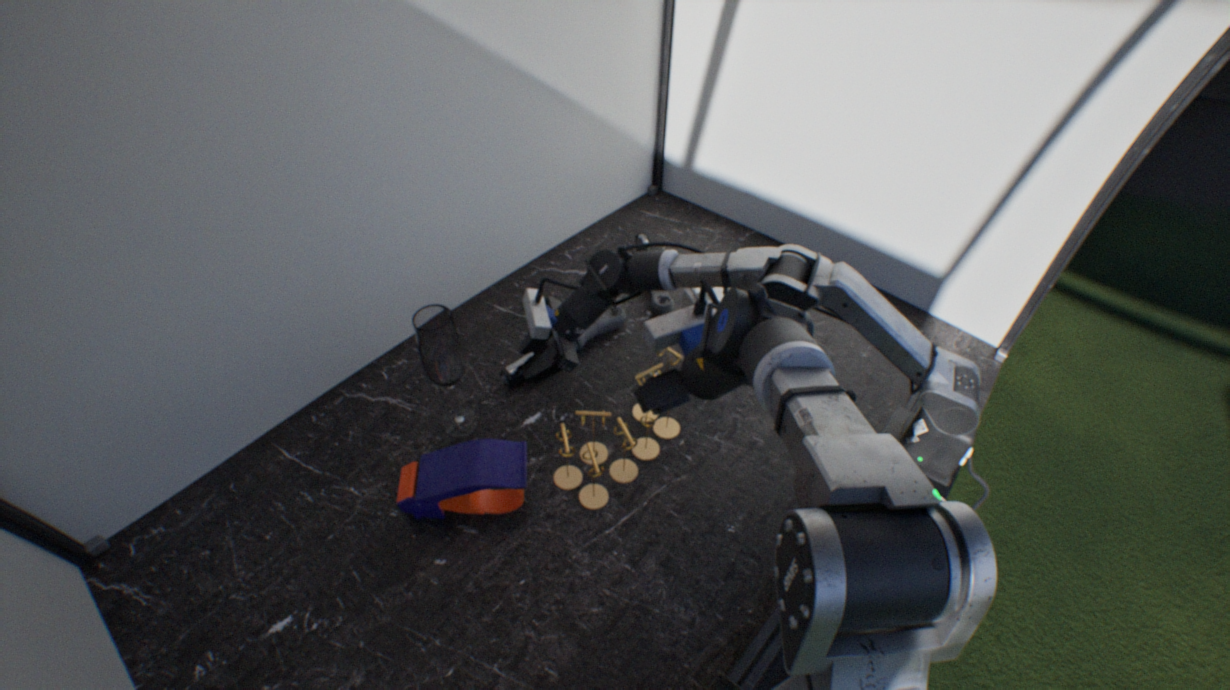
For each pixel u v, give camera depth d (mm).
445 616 680
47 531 645
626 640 667
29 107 481
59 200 523
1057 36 718
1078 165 783
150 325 646
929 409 712
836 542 245
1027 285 932
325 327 864
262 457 831
